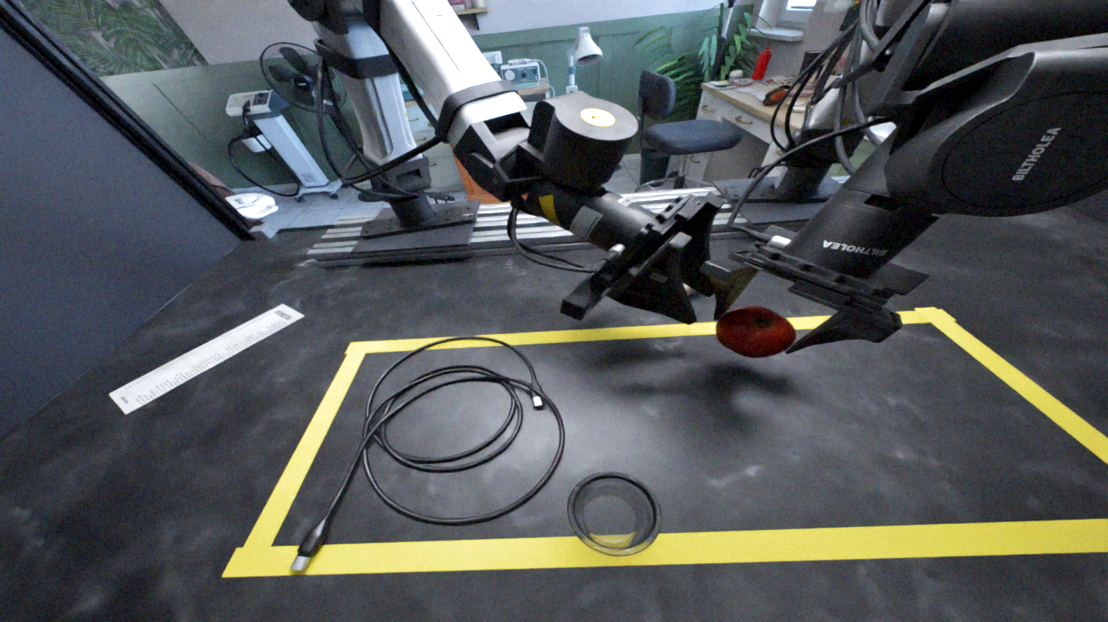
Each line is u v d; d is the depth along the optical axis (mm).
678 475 320
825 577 257
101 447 396
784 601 250
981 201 143
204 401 433
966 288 464
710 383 389
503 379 405
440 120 312
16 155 450
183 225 642
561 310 373
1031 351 384
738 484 310
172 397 443
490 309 517
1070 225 546
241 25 2296
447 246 588
